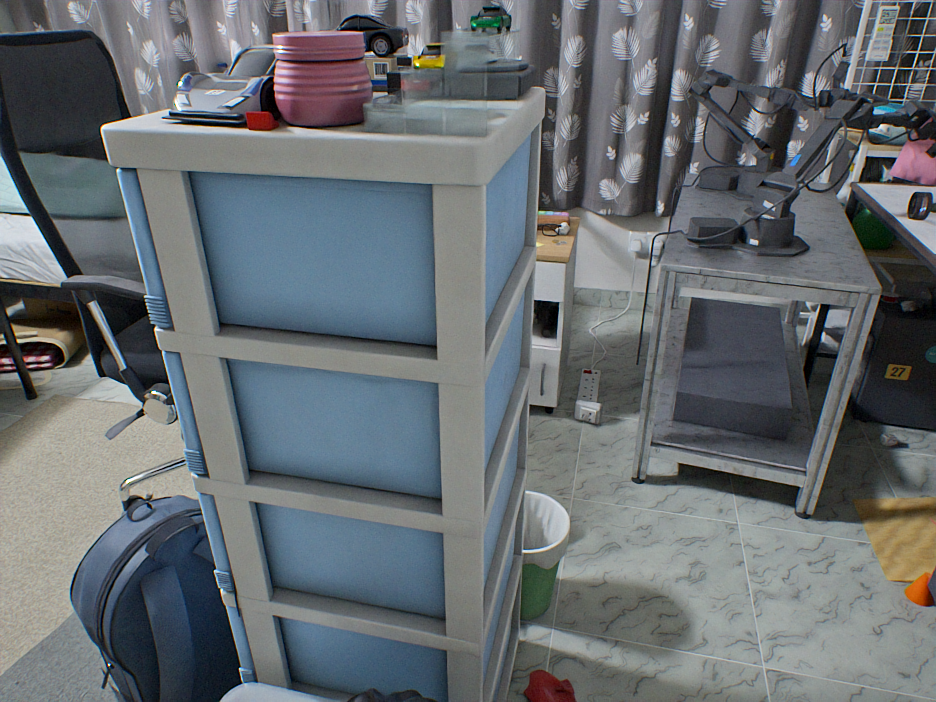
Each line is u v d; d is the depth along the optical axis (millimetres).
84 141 1623
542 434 2149
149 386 1543
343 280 712
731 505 1844
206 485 878
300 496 846
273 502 863
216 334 764
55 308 2831
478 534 806
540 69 2564
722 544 1713
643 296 2965
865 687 1357
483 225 626
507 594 1241
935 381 2067
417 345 737
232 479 862
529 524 1557
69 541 1731
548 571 1431
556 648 1443
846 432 2148
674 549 1699
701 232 1707
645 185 2728
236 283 746
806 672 1388
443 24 2623
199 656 1230
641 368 2526
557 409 2279
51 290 2429
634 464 1900
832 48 2299
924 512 1766
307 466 851
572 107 2607
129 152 672
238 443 835
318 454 837
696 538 1733
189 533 1162
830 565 1648
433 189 620
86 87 1588
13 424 2204
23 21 2917
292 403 806
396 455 807
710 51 2435
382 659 995
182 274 731
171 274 735
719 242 1714
